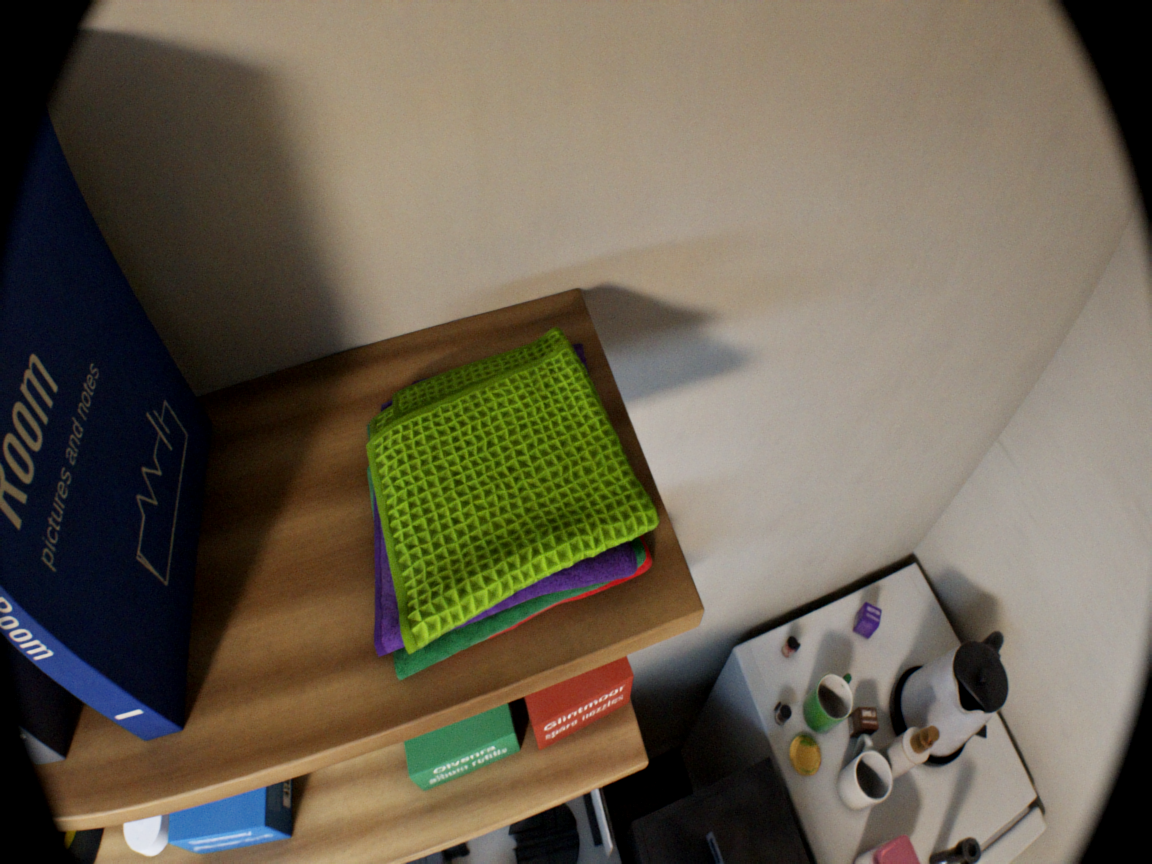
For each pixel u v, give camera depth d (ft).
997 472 3.464
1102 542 2.743
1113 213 2.138
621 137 1.244
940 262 1.945
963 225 1.846
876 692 3.741
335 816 1.739
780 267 1.693
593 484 1.025
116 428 0.861
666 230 1.459
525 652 0.968
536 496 1.012
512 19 1.007
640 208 1.388
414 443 1.079
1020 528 3.342
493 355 1.353
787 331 1.915
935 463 3.270
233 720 0.899
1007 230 1.952
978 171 1.685
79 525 0.721
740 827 3.132
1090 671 2.896
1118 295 2.409
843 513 3.250
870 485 3.113
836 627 4.004
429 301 1.363
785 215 1.558
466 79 1.054
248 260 1.133
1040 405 3.050
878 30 1.246
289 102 0.966
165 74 0.851
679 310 1.673
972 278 2.086
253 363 1.301
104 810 0.800
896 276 1.914
